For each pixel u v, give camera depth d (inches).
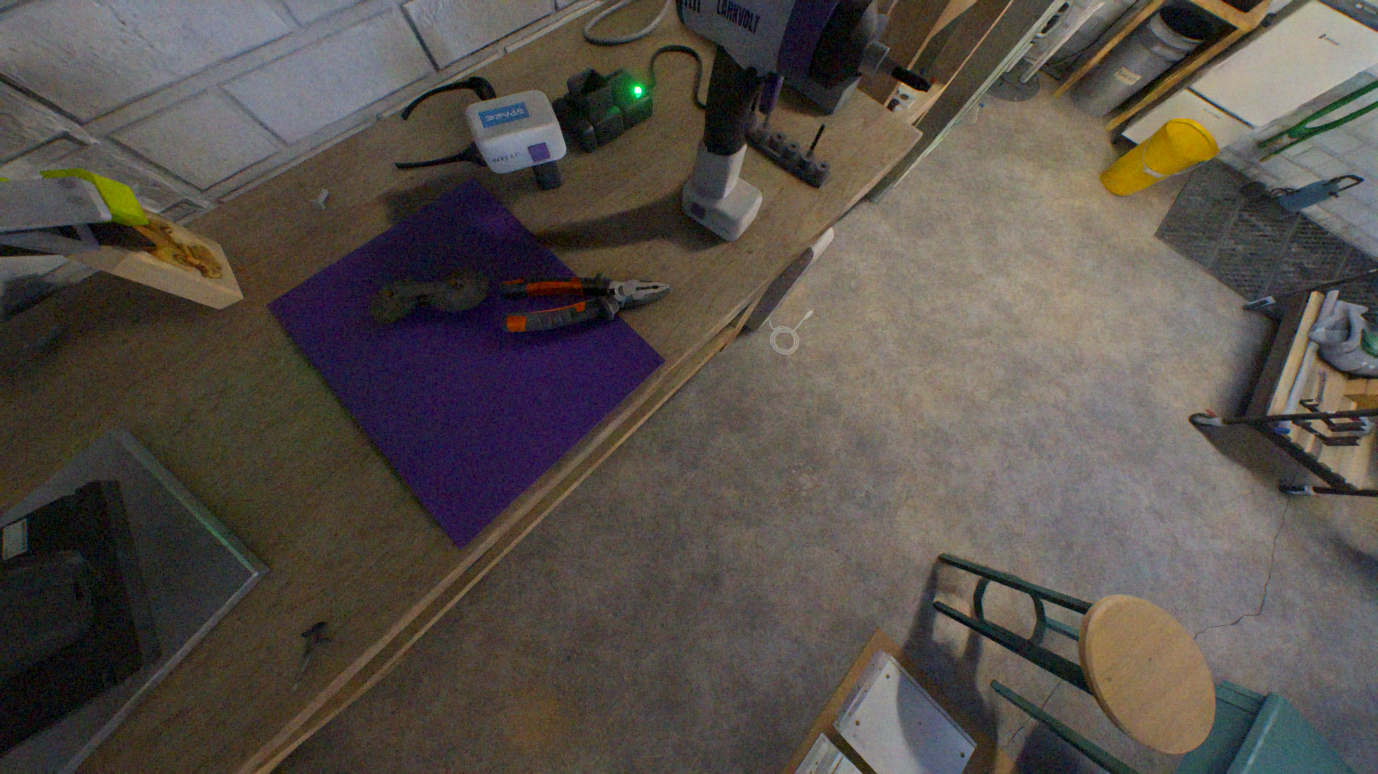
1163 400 52.88
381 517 11.03
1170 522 47.40
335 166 14.87
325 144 15.62
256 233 13.72
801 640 40.84
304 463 11.37
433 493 11.17
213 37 11.55
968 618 38.22
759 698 38.96
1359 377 48.68
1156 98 70.37
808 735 38.03
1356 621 44.97
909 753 36.40
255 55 12.53
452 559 10.80
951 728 37.24
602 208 14.99
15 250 8.62
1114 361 54.39
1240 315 58.60
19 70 9.67
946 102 44.31
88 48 10.16
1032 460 48.85
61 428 11.27
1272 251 62.89
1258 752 25.11
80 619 9.02
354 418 11.87
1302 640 43.90
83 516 9.91
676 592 41.57
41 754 8.65
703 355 40.36
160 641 9.46
